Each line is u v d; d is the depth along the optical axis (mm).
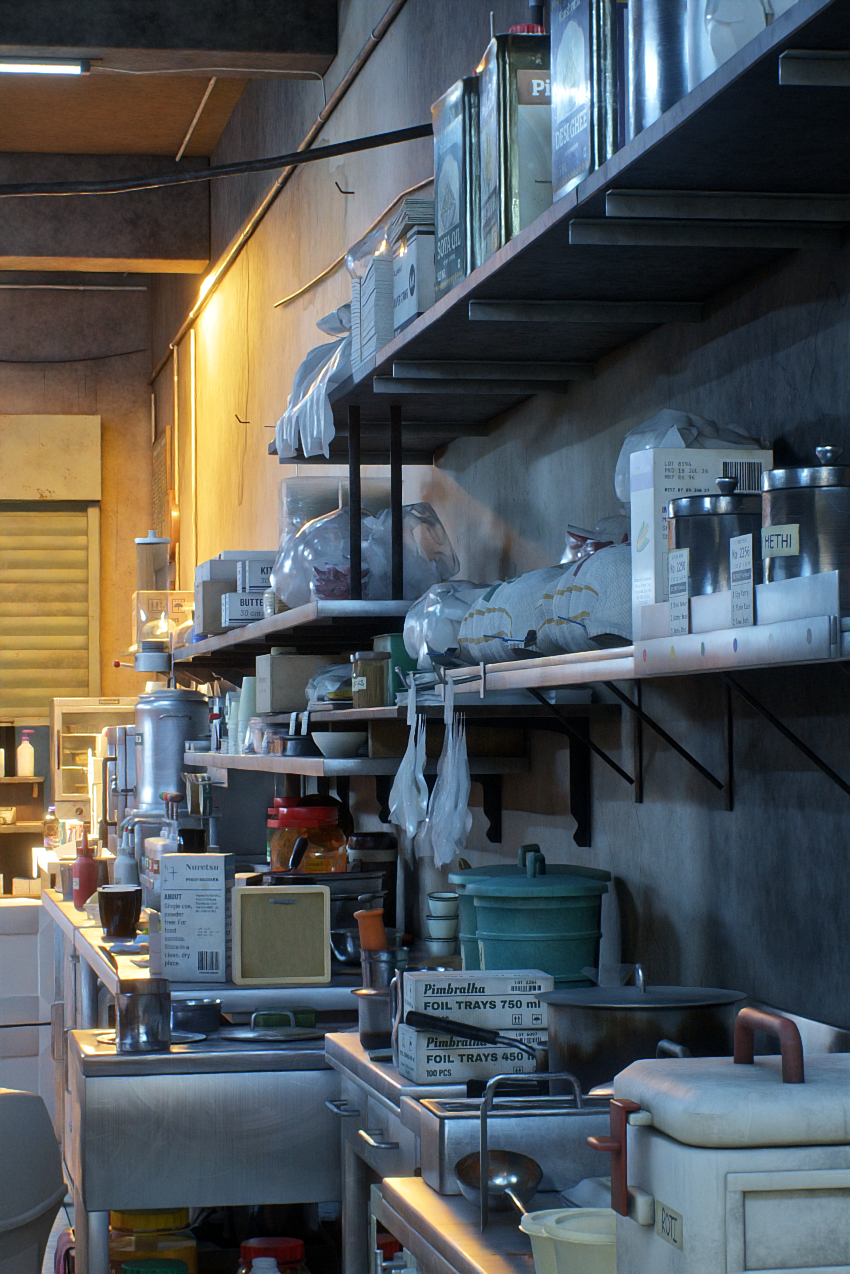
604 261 3655
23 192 5906
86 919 7043
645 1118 1975
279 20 7437
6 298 13219
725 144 2936
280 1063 4637
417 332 4308
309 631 5816
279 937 5157
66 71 7484
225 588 6684
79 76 9351
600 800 4636
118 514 13269
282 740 5853
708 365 3995
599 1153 2784
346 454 6078
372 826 6949
